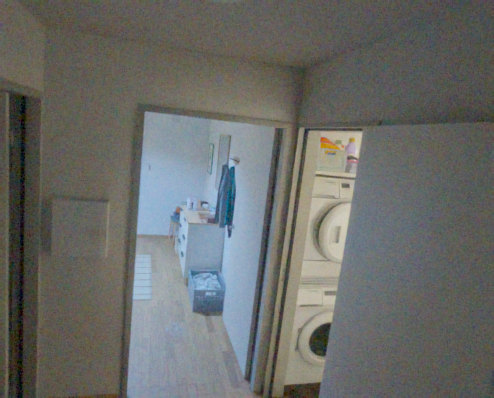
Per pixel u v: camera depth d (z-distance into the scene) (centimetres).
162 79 222.0
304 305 278.8
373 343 132.6
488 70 106.7
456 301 94.5
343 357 155.2
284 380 273.5
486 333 84.4
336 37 163.7
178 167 632.1
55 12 173.1
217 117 232.6
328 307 282.0
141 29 186.7
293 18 145.1
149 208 633.3
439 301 100.8
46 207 219.8
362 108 171.2
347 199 268.5
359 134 338.7
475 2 112.2
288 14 141.2
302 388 287.6
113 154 223.3
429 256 106.6
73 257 228.9
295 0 126.6
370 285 138.5
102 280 235.8
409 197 118.9
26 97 200.6
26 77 180.3
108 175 224.8
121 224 232.1
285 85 240.5
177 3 142.7
